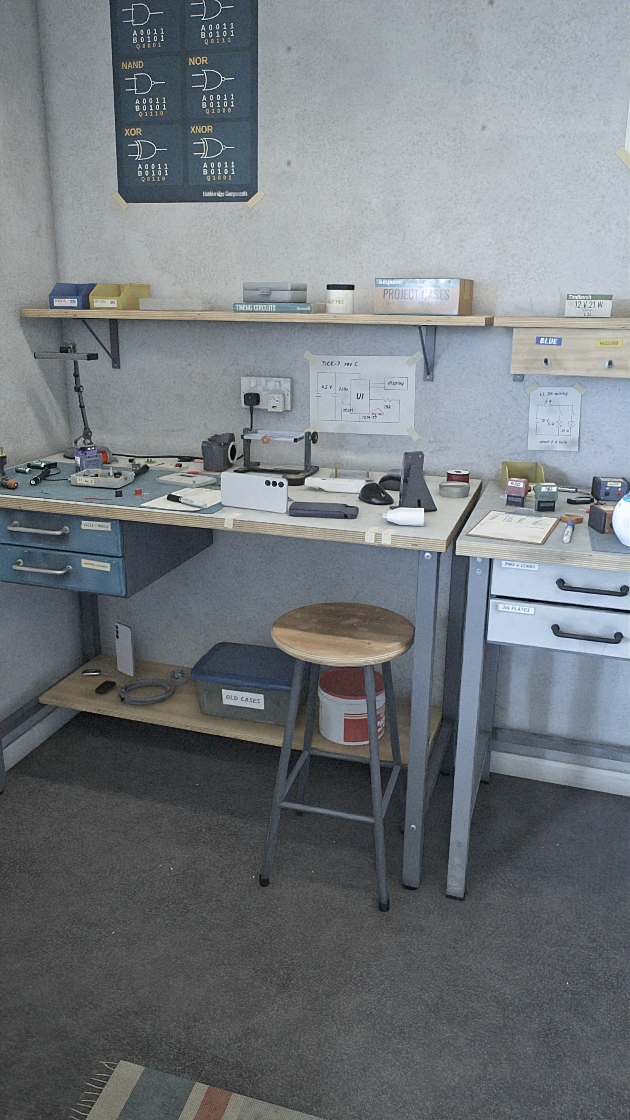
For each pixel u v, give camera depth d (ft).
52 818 7.117
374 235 6.862
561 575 5.250
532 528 5.528
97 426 8.207
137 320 7.746
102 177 7.453
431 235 6.723
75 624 8.759
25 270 7.404
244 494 5.983
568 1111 4.593
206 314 6.758
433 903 6.166
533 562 5.282
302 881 6.383
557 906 6.150
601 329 5.887
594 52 6.016
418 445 7.252
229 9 6.709
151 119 7.163
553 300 6.577
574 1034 5.076
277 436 7.006
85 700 7.769
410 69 6.424
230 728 7.294
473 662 5.614
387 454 7.363
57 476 6.992
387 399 7.215
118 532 6.181
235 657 7.673
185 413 7.866
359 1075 4.791
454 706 7.576
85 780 7.682
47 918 5.972
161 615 8.614
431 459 7.252
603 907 6.146
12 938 5.783
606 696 7.371
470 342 6.867
